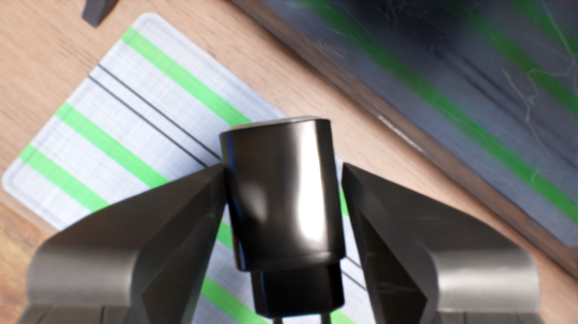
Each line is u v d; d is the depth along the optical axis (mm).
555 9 125
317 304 141
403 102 256
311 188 126
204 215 114
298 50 301
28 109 333
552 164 202
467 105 208
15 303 862
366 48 227
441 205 98
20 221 870
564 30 129
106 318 69
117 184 334
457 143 255
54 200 329
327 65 287
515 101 178
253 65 354
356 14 204
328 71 297
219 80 347
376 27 202
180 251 116
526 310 72
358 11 200
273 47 357
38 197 327
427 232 83
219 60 351
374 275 112
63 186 330
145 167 337
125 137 337
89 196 332
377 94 272
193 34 350
